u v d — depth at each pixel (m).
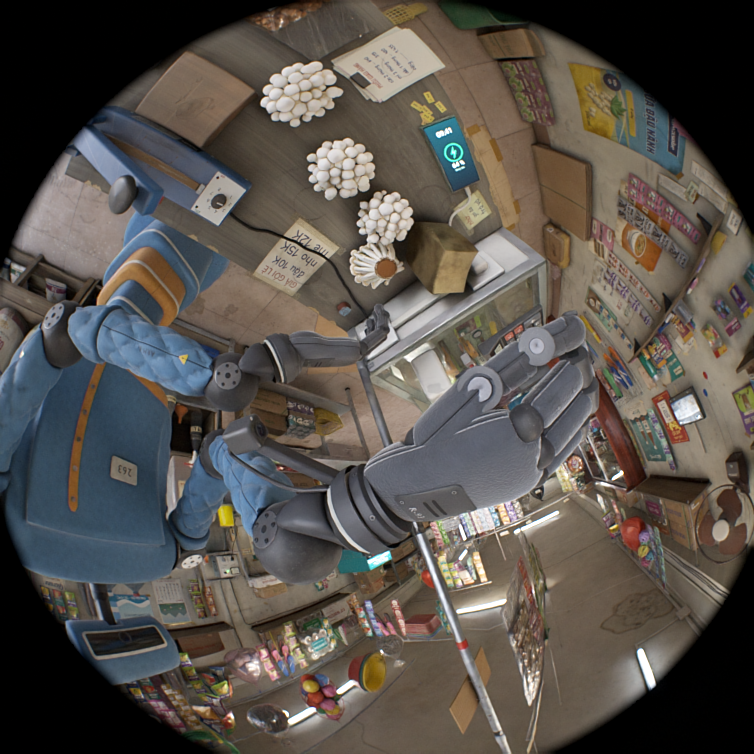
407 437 0.134
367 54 0.090
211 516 0.360
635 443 1.403
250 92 0.096
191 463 0.936
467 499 0.115
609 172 0.417
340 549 0.155
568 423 0.100
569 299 1.698
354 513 0.123
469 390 0.111
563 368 0.096
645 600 0.522
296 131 0.195
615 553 1.435
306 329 1.535
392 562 3.519
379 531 0.123
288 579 0.126
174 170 0.137
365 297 0.551
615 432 1.635
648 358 0.853
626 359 1.217
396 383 0.640
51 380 0.097
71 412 0.155
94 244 0.393
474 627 1.661
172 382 0.202
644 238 0.497
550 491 6.456
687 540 0.422
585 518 2.988
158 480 0.345
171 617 0.925
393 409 3.103
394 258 0.411
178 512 0.331
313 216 0.342
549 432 0.103
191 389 0.214
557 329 0.090
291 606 2.068
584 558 1.834
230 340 1.331
